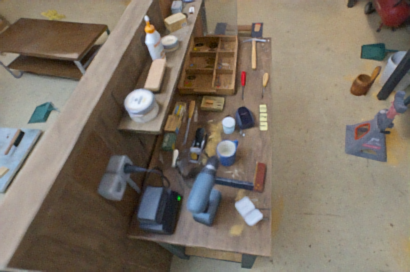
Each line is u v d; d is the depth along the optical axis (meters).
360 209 1.703
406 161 1.876
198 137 1.082
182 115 1.223
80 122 0.673
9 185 2.084
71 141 0.637
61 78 2.869
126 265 0.976
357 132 2.066
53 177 0.579
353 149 1.925
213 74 1.321
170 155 1.100
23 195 0.558
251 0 3.502
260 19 3.197
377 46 2.654
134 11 1.007
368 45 2.681
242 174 1.013
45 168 0.595
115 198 0.779
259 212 0.864
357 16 3.032
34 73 2.973
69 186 0.629
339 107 2.238
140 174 1.052
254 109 1.209
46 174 0.585
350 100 2.273
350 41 2.767
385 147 1.957
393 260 1.513
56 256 0.602
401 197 1.725
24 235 0.511
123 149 0.893
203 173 0.779
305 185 1.841
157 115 0.847
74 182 0.647
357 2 3.212
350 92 2.327
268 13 3.263
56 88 2.771
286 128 2.158
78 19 3.652
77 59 2.329
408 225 1.619
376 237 1.594
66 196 0.621
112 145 0.818
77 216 0.667
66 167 0.614
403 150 1.932
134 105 0.800
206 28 3.003
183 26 1.150
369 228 1.628
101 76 0.781
